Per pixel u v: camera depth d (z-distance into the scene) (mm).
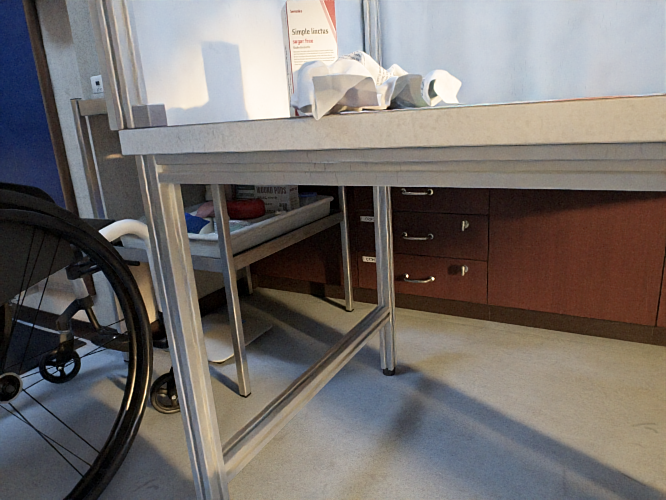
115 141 1504
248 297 2064
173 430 1201
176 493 993
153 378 1455
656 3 911
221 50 756
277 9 864
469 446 1074
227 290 1239
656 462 984
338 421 1194
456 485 965
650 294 1368
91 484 956
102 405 1329
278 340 1649
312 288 2031
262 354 1559
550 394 1241
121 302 1036
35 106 1548
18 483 1047
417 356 1480
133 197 1579
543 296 1519
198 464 732
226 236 1199
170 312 661
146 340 1030
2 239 840
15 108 1607
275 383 1384
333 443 1115
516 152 388
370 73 531
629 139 339
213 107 755
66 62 1399
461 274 1606
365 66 525
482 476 984
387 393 1298
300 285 2059
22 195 835
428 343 1557
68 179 1532
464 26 1078
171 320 663
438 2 1107
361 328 1215
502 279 1570
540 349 1469
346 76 427
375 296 1888
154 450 1131
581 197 1388
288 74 630
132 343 1057
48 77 1449
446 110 395
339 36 1108
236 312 1255
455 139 398
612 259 1392
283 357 1531
